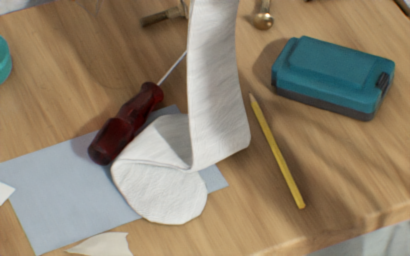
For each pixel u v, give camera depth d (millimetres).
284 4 1405
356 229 1180
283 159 1221
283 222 1169
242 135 1215
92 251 1135
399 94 1296
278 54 1343
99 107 1285
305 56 1282
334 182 1206
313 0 1410
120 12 1397
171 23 1382
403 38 1361
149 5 1406
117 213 1178
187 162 1202
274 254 1153
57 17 1391
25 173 1217
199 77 1146
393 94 1296
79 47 1354
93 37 1366
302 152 1236
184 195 1184
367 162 1225
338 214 1176
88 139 1250
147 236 1158
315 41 1310
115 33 1370
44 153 1236
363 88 1257
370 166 1221
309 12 1395
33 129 1262
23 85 1310
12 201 1190
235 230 1163
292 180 1200
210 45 1142
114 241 1149
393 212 1186
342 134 1254
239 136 1213
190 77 1135
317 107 1283
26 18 1390
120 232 1159
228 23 1150
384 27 1375
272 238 1155
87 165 1224
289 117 1272
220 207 1183
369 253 1252
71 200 1191
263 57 1340
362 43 1355
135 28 1376
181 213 1169
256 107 1274
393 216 1190
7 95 1299
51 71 1326
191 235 1158
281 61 1288
